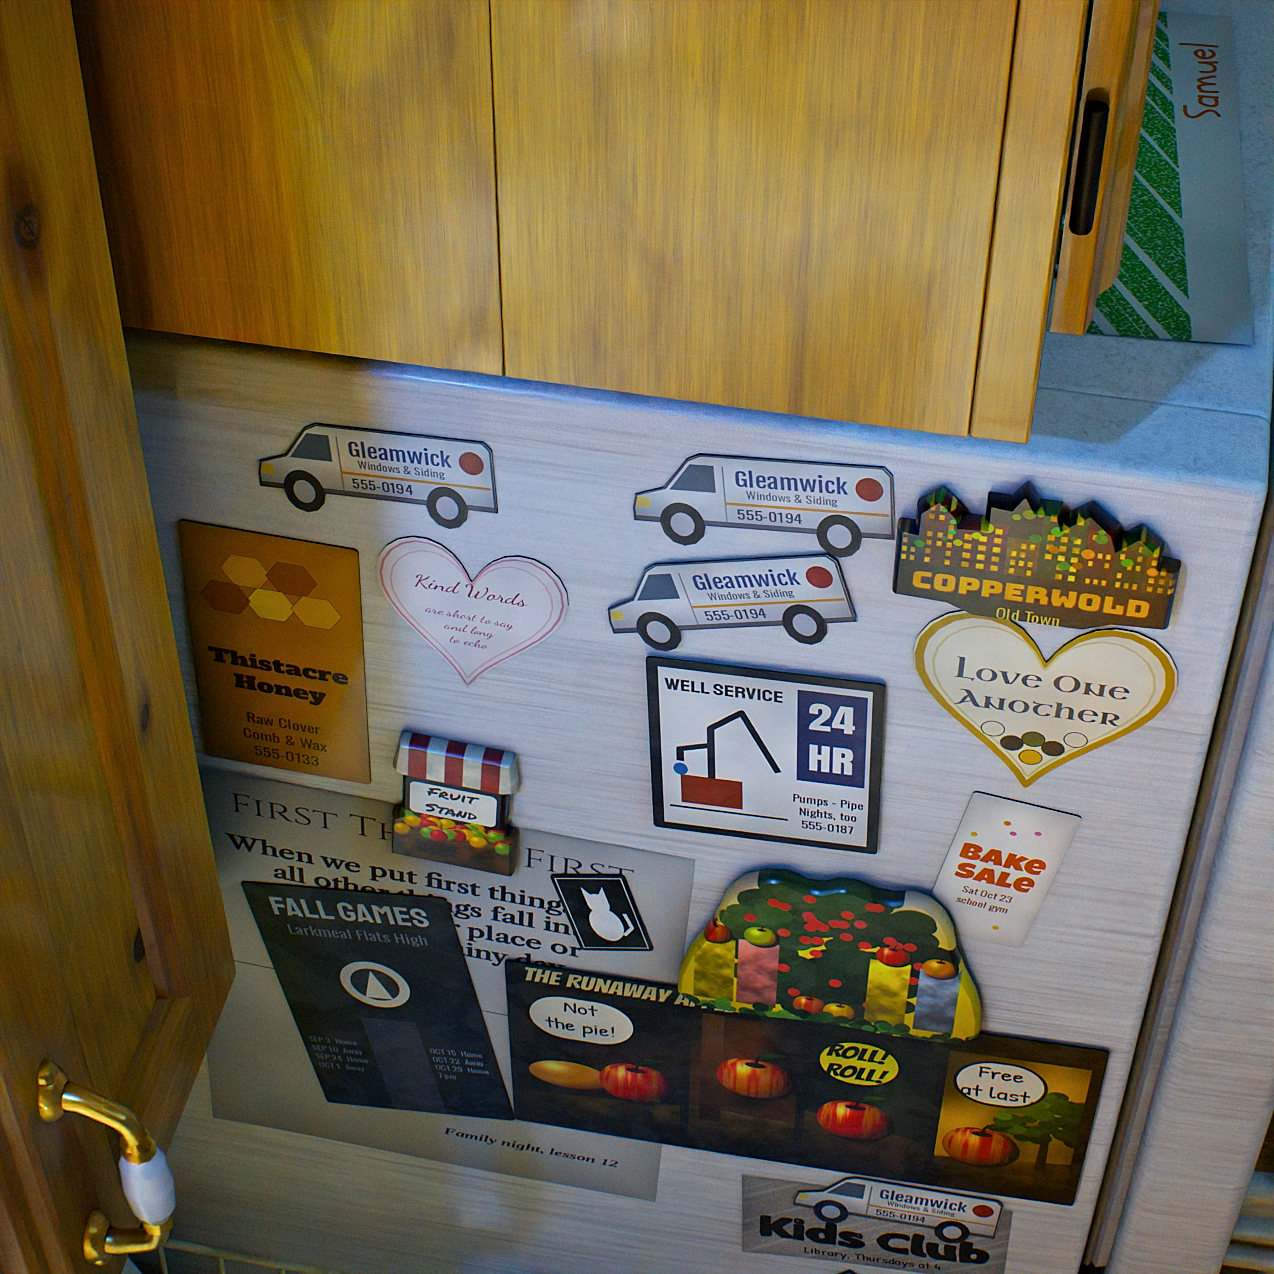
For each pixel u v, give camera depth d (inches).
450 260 32.95
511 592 38.95
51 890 34.13
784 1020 44.87
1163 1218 47.23
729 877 42.61
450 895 44.28
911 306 32.14
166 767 37.23
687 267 32.35
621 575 38.35
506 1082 47.86
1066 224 32.62
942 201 31.00
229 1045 48.75
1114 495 35.62
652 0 29.85
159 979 38.99
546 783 41.83
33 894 32.51
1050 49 29.34
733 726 39.96
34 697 32.66
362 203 32.59
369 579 39.38
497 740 41.34
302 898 45.06
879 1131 46.68
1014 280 31.59
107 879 36.33
